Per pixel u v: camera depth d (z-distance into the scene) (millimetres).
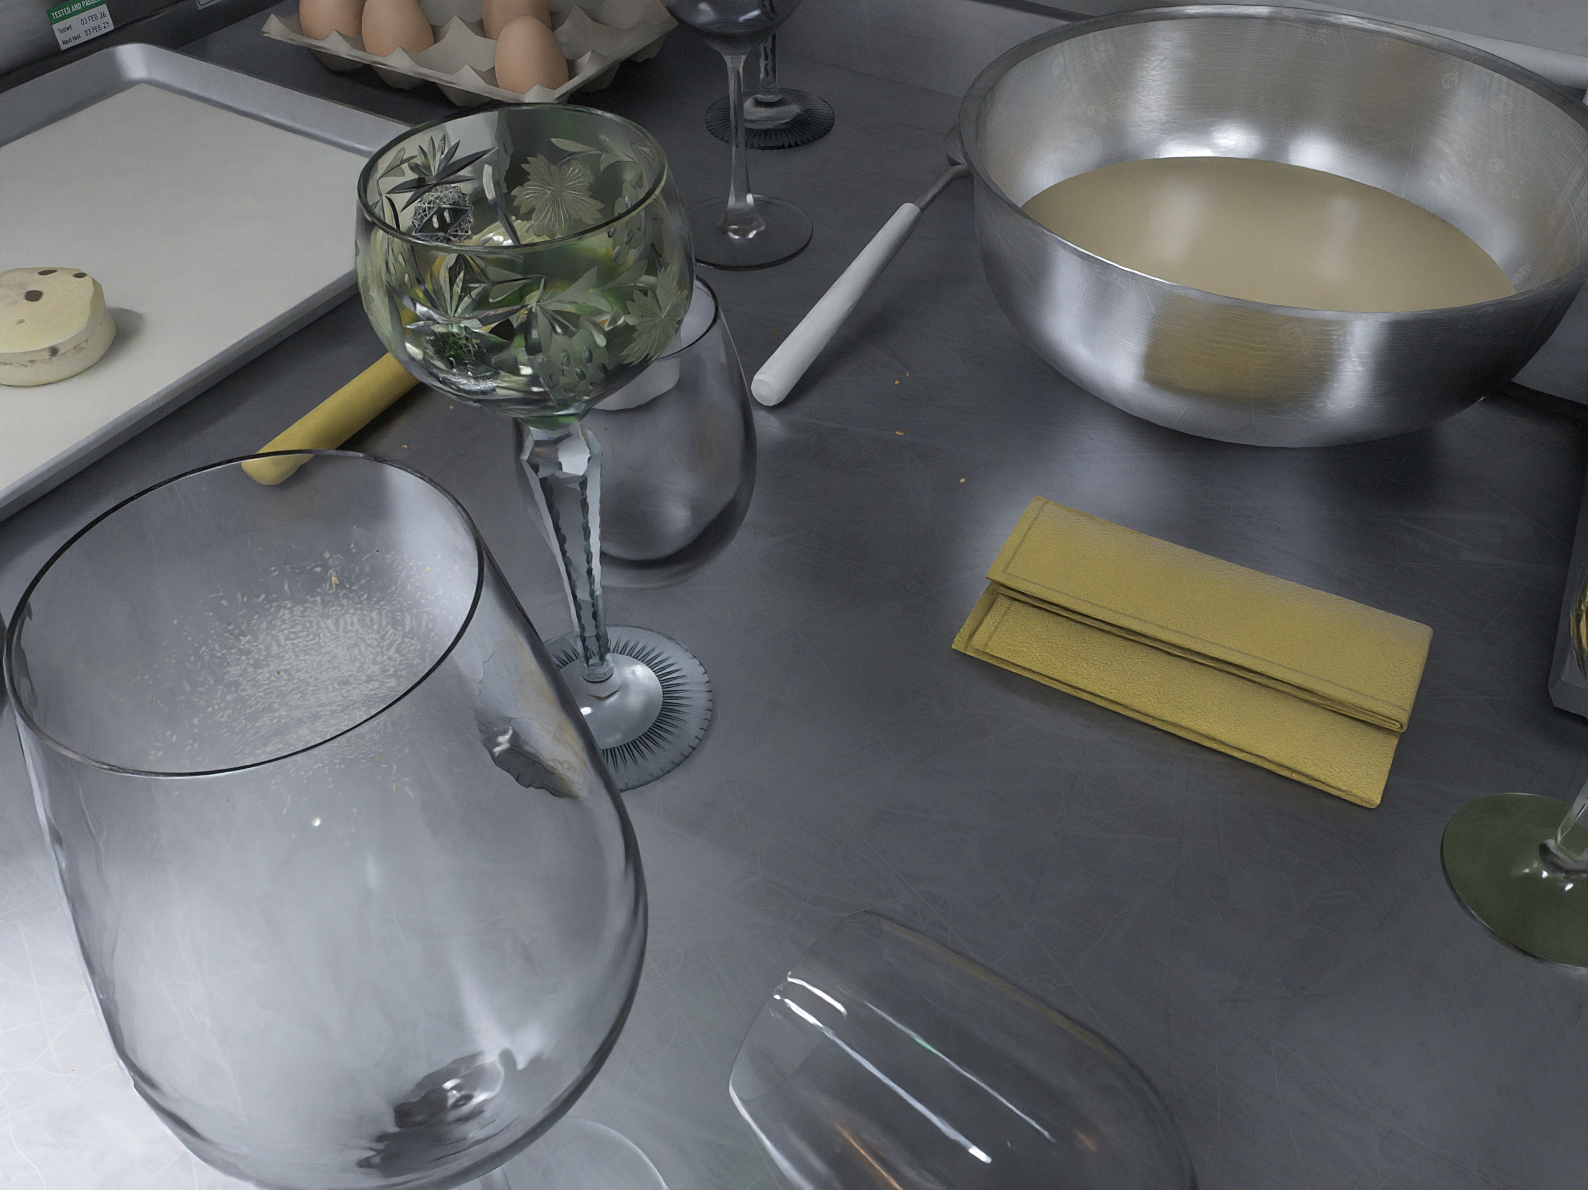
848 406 607
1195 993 400
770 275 686
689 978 405
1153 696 472
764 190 749
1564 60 660
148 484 573
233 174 764
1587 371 621
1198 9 653
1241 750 461
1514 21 672
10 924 421
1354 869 431
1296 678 464
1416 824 443
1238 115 676
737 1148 369
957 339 644
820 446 587
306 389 621
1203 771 459
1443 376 496
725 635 507
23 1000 402
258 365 635
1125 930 416
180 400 603
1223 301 469
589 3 893
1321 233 632
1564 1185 360
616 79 853
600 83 827
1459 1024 393
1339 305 588
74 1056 390
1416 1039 389
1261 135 679
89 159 778
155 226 723
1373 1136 369
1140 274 479
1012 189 646
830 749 467
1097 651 488
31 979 407
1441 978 403
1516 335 495
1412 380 494
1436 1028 392
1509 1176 361
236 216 730
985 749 467
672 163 773
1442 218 638
